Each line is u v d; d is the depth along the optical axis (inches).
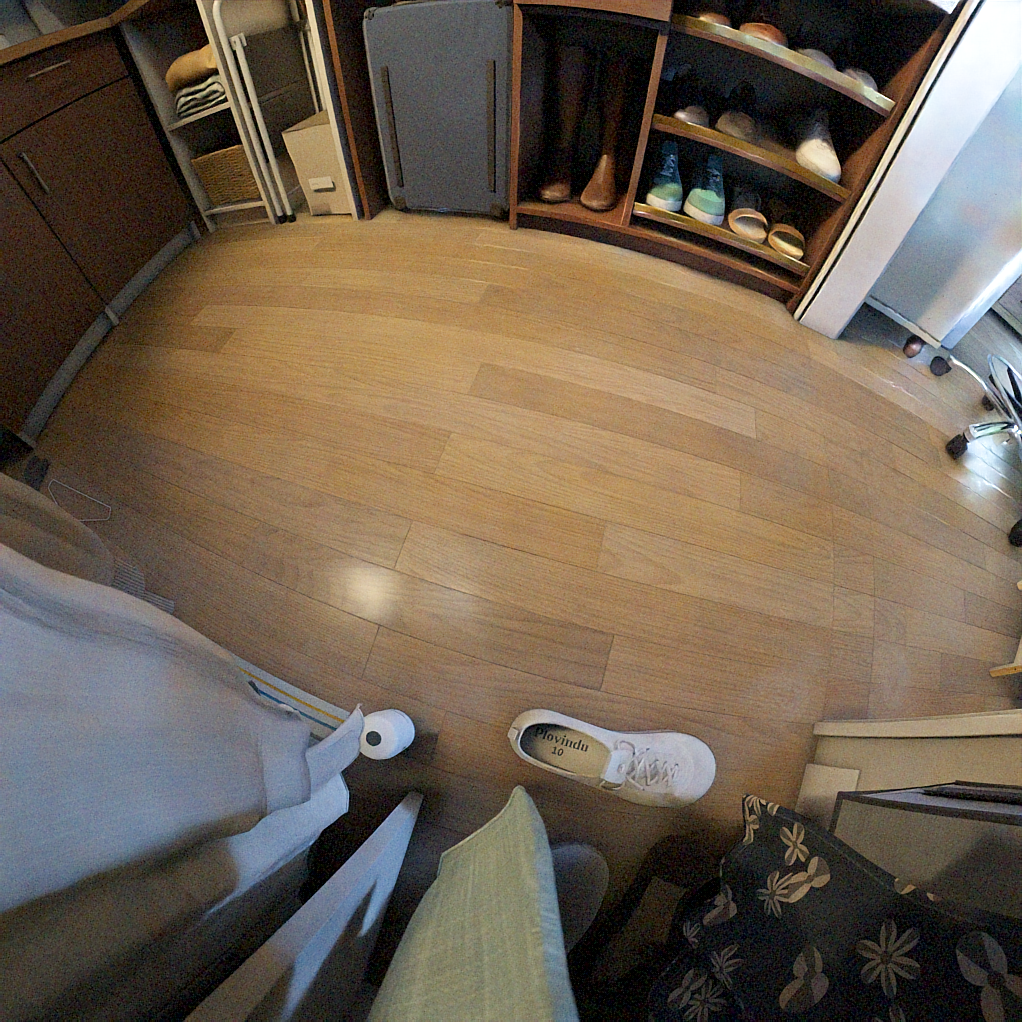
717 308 33.62
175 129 26.29
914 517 25.08
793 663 20.88
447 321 31.52
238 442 26.81
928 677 19.41
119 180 24.26
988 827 2.86
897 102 11.51
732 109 21.45
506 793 18.37
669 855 15.00
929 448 28.38
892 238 20.62
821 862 5.58
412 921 3.29
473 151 30.92
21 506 6.82
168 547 23.31
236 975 2.90
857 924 3.46
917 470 27.14
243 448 26.59
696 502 25.27
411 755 19.10
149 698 3.74
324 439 26.84
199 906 3.78
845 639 21.28
